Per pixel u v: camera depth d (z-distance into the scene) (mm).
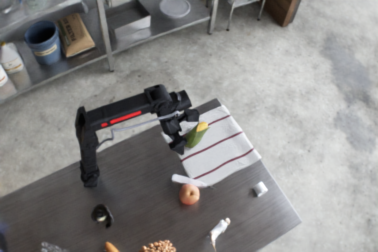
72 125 2363
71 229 1177
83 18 2625
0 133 2290
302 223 2088
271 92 2609
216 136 1411
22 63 2308
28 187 1244
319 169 2294
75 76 2586
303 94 2622
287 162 2311
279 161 2312
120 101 948
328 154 2359
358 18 3218
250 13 3076
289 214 1254
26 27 2505
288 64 2774
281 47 2871
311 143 2398
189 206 1255
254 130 2427
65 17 2480
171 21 2641
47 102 2450
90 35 2526
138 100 954
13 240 1129
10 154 2212
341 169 2301
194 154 1364
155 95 965
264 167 1352
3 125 2326
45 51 2215
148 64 2679
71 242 1151
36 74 2312
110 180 1288
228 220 1162
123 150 1356
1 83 2228
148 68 2658
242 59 2764
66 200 1232
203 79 2632
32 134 2305
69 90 2515
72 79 2570
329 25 3096
